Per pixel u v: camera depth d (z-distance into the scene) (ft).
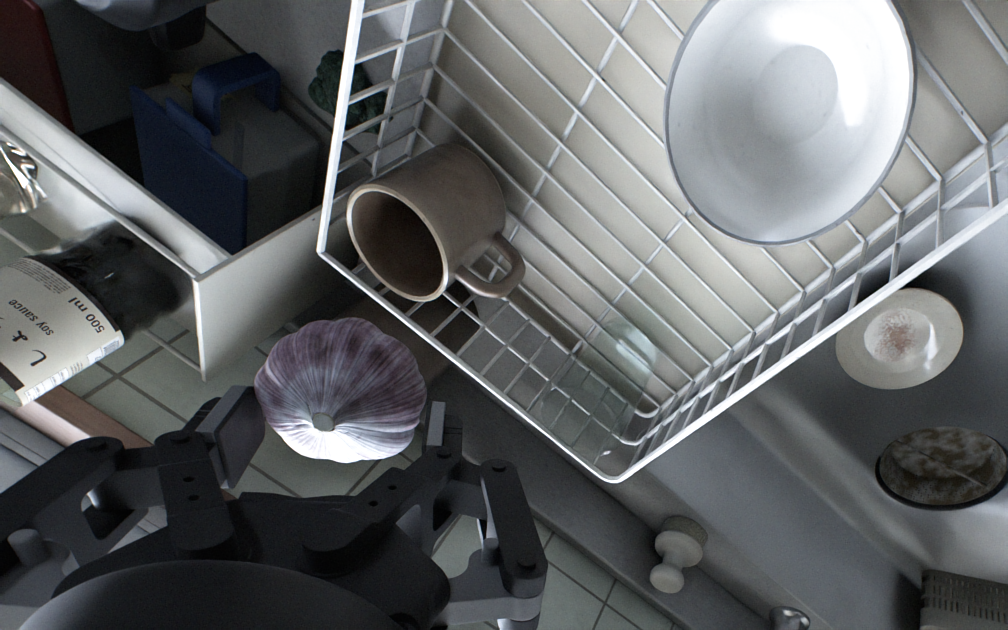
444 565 1.810
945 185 0.981
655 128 1.168
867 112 0.904
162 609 0.280
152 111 1.258
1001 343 1.780
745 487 2.315
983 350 1.818
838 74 0.909
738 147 1.022
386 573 0.444
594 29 1.080
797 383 2.183
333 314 1.831
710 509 2.163
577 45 1.110
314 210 1.361
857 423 2.213
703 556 2.305
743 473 2.336
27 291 1.065
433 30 1.098
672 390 1.599
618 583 2.179
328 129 1.469
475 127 1.315
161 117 1.261
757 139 1.016
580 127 1.224
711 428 2.313
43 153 1.179
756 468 2.392
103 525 0.505
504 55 1.175
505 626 0.505
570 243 1.446
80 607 0.282
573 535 2.064
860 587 2.533
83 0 0.963
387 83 1.086
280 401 0.615
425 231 1.415
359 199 1.181
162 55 1.491
